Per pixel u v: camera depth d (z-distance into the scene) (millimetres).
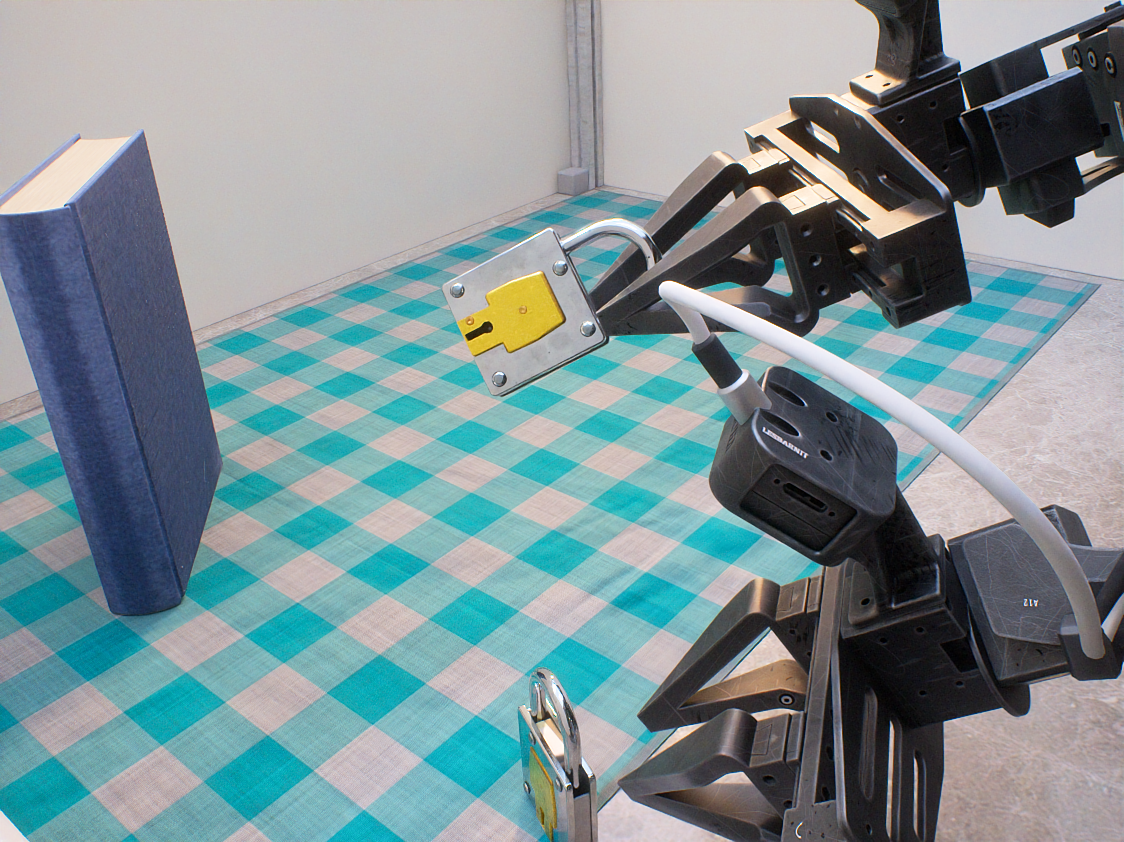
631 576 588
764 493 287
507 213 1212
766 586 383
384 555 617
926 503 642
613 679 515
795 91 1082
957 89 355
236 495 684
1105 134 372
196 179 896
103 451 525
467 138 1133
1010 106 345
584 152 1262
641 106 1216
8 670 541
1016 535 296
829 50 1041
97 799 463
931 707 321
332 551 623
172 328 624
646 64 1189
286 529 646
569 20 1199
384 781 464
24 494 697
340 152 1006
